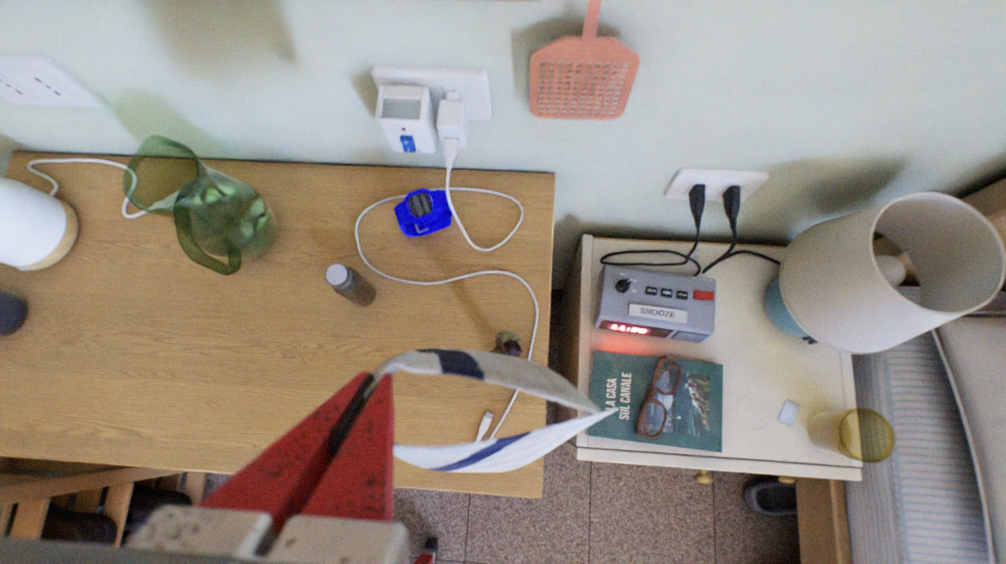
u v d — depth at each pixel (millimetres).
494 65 488
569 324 1069
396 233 680
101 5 446
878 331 601
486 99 529
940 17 397
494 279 658
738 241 911
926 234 645
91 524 971
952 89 478
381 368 335
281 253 681
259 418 628
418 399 624
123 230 700
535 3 411
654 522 1269
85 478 924
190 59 511
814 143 584
